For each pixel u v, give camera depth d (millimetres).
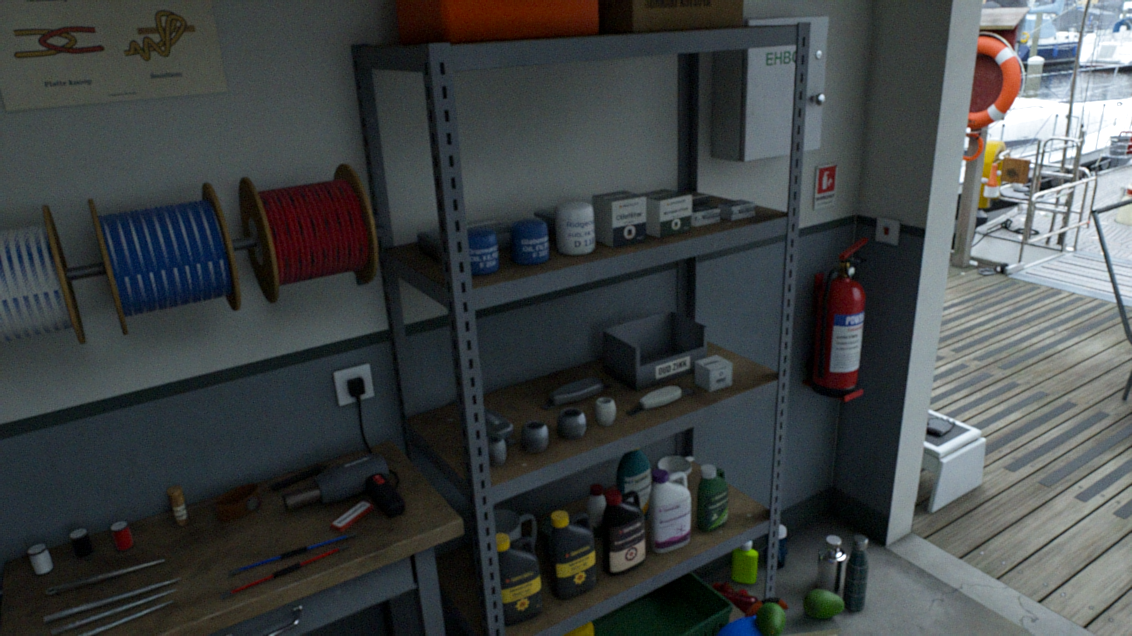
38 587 1423
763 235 1813
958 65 2259
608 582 1935
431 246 1629
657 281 2210
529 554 1783
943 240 2469
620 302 2158
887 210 2503
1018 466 3263
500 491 1607
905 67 2333
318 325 1712
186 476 1647
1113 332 4528
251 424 1692
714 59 2084
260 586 1404
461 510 2065
